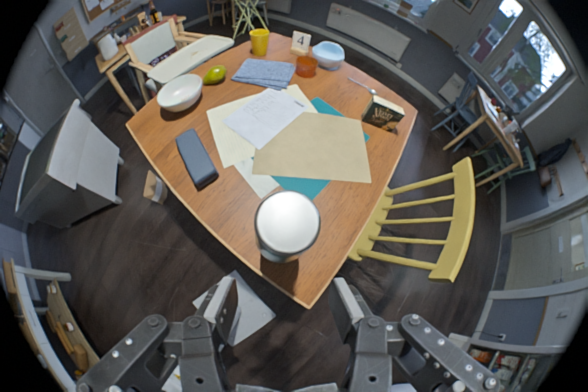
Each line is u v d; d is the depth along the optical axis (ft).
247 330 2.714
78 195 1.840
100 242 2.632
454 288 3.494
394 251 3.713
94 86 4.064
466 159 1.338
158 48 2.064
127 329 2.032
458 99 4.481
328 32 6.853
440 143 5.366
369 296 3.285
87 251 2.397
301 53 1.939
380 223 2.230
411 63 5.756
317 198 1.324
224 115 1.479
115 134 3.728
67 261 1.956
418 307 3.249
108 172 2.714
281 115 1.546
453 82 4.754
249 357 2.501
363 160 1.502
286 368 2.494
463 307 3.271
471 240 4.133
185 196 1.186
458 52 3.811
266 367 2.451
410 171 4.595
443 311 3.221
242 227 1.177
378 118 1.563
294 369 2.501
